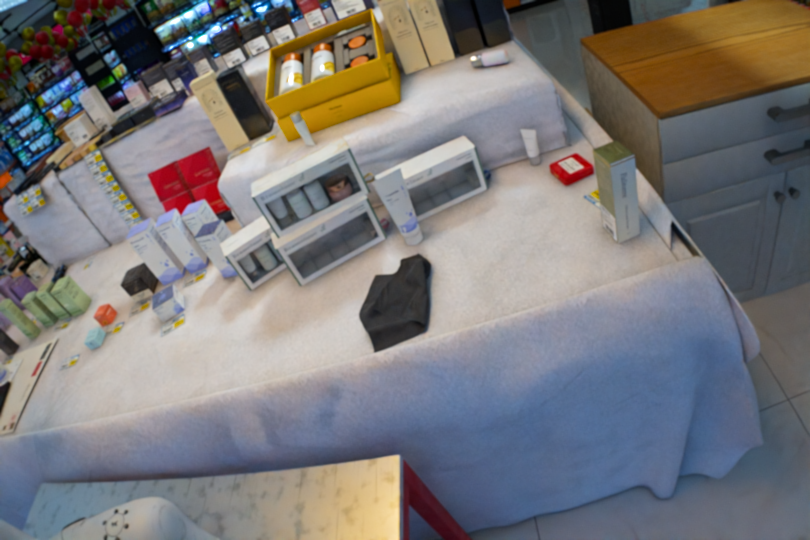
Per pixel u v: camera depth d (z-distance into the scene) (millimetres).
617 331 741
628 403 858
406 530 697
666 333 735
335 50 1168
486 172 1083
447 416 826
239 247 1046
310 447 870
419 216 1068
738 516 995
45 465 974
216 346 998
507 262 887
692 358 782
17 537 674
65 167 1436
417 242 1015
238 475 835
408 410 819
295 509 748
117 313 1266
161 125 1384
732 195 1158
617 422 901
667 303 720
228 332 1022
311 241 1005
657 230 805
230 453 888
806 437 1049
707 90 1021
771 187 1137
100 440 920
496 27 1190
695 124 1034
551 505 1148
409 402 812
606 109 1468
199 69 1504
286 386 828
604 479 1080
